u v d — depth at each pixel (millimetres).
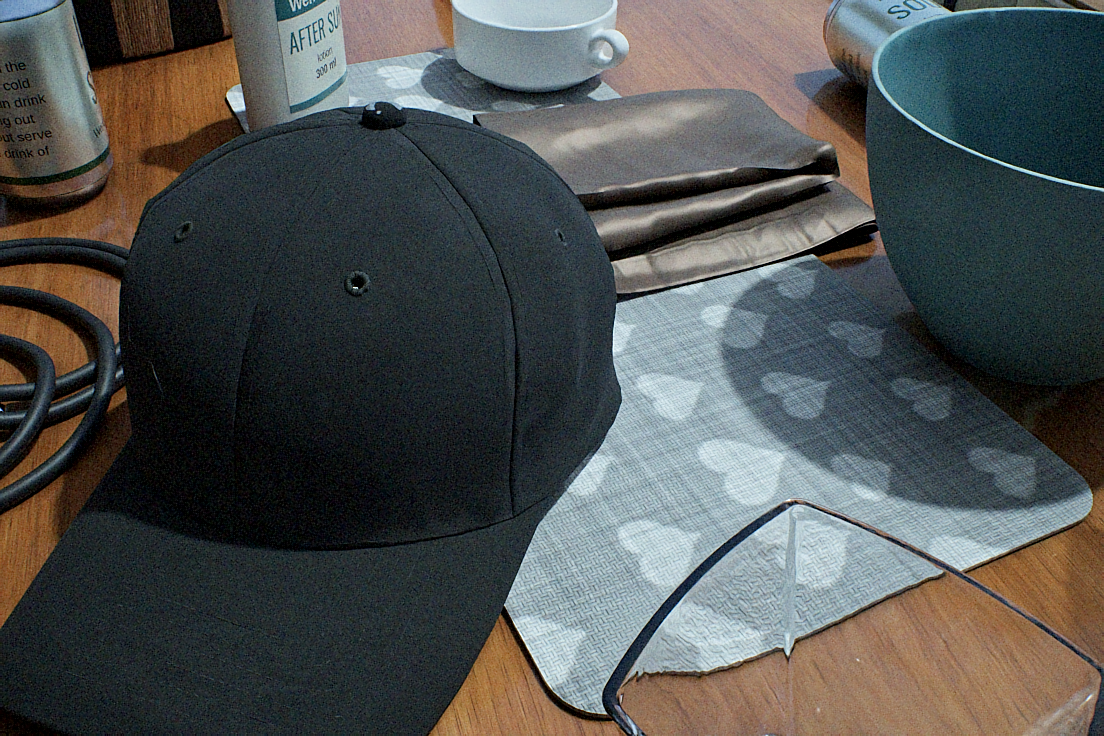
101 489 366
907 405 446
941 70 493
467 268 323
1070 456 427
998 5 2311
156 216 350
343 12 793
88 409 423
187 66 710
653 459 417
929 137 386
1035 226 371
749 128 599
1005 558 384
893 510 398
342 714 306
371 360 309
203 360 317
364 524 328
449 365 316
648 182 542
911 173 402
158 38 714
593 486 404
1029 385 462
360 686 311
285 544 330
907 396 450
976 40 491
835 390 452
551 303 340
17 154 532
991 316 414
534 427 345
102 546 340
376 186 332
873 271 531
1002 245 384
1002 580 376
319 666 311
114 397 444
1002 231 380
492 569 350
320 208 325
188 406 323
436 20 785
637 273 511
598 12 707
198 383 319
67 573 337
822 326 488
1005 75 502
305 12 577
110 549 337
